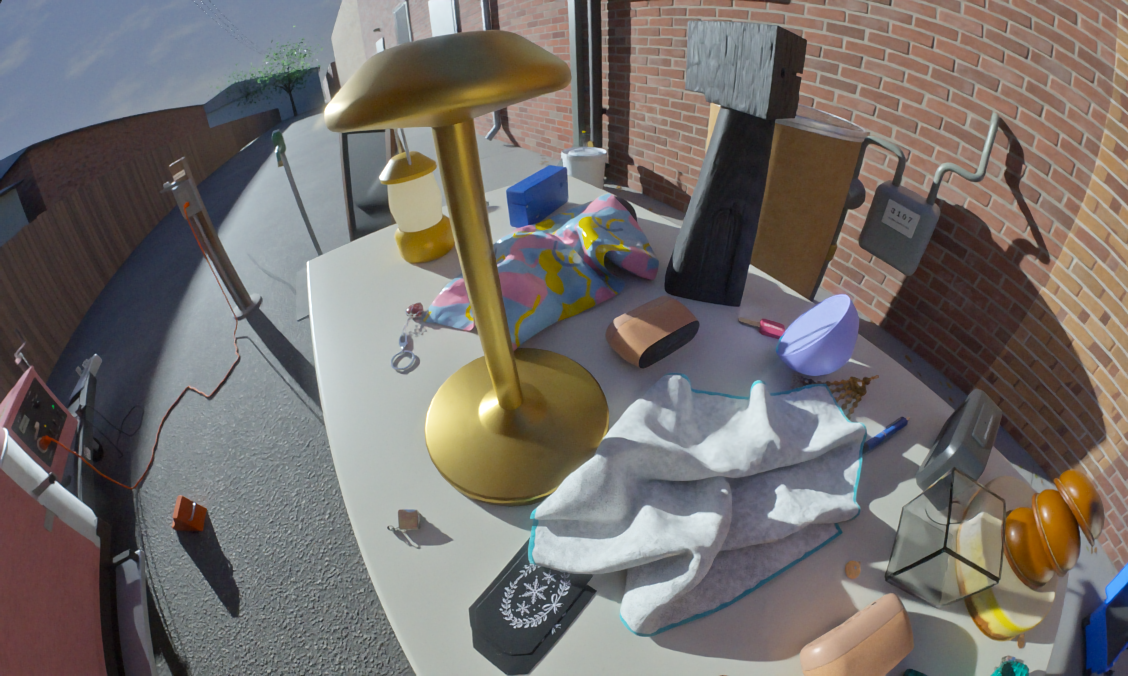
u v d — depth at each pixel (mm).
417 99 103
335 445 315
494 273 220
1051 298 609
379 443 318
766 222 1061
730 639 189
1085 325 462
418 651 189
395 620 204
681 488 277
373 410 346
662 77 1883
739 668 172
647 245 483
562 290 444
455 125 152
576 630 205
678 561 212
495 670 183
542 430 306
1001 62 425
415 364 392
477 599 221
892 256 1077
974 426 204
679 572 204
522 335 385
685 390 335
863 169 1224
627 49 1951
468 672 181
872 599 184
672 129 2050
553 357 374
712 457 279
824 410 315
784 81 249
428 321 440
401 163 451
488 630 204
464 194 177
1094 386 433
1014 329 813
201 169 7655
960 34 509
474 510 274
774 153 909
